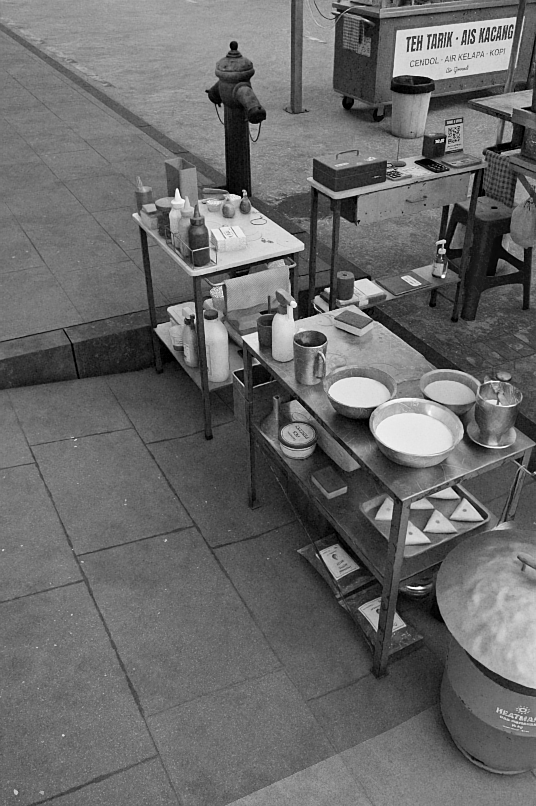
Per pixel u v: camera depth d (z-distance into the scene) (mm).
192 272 2440
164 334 3098
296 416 2361
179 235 2497
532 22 6670
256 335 2196
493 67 6725
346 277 3199
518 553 1639
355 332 2181
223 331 2704
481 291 3578
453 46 6397
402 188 2990
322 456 2199
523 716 1598
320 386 1976
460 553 1695
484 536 1741
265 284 2541
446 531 1925
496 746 1693
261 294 2562
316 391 1957
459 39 6388
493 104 3272
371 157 2948
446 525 1932
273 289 2568
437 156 3206
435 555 1877
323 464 2169
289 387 1993
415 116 5997
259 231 2704
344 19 6139
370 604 2179
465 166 3120
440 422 1760
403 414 1787
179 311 3081
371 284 3369
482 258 3486
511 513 1904
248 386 2271
